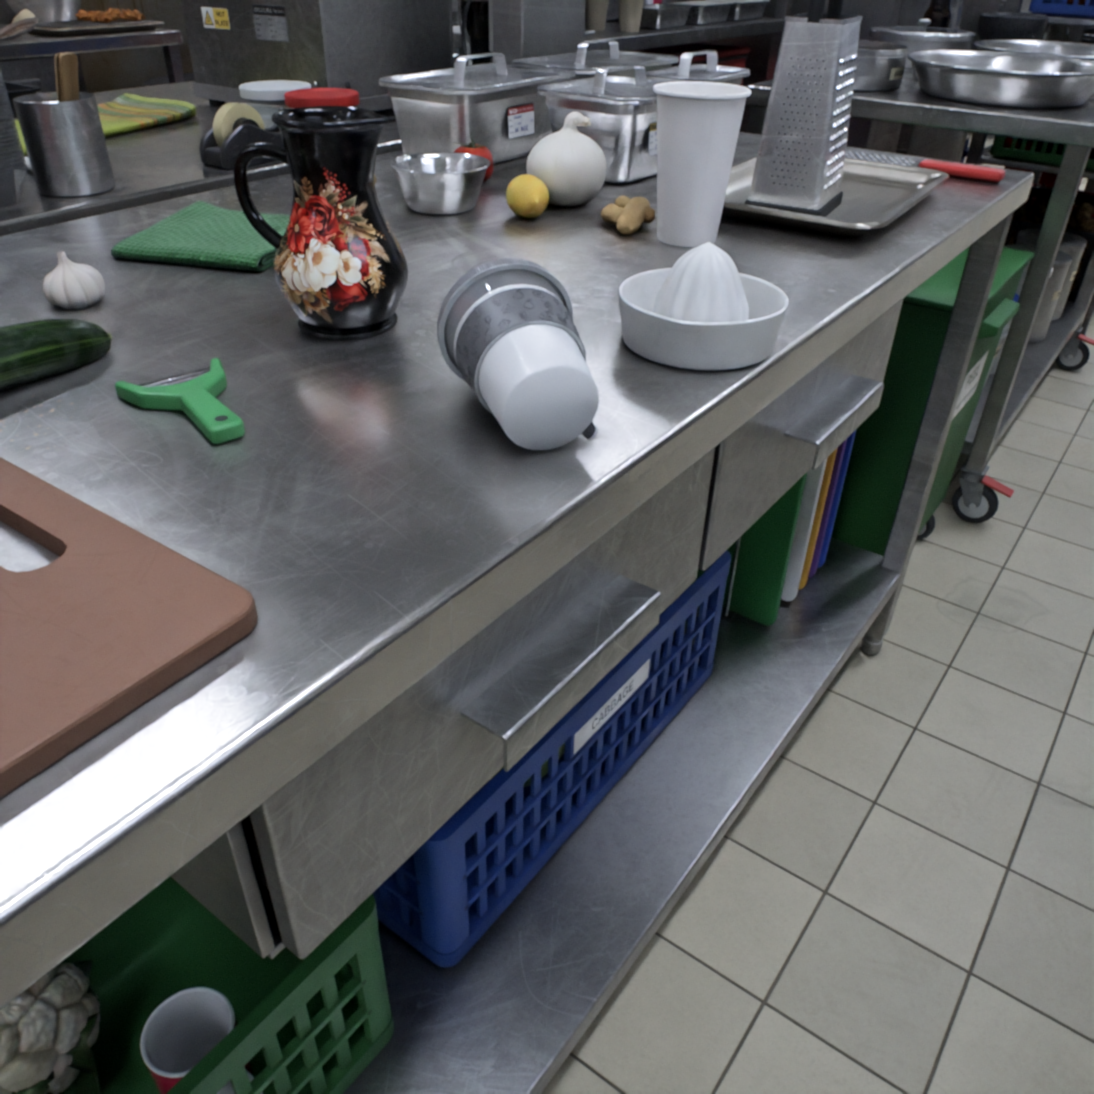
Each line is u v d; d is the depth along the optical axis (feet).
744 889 4.141
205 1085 2.136
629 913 3.305
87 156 3.298
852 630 4.688
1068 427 8.194
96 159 3.332
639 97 3.381
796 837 4.386
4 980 0.927
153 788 1.035
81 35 8.832
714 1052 3.525
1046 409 8.506
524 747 1.601
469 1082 2.803
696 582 3.807
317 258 2.060
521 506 1.561
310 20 4.414
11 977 0.934
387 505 1.557
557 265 2.714
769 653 4.527
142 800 1.020
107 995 2.973
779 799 4.580
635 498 1.767
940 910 4.060
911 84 6.503
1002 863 4.273
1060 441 7.956
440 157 3.331
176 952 3.106
